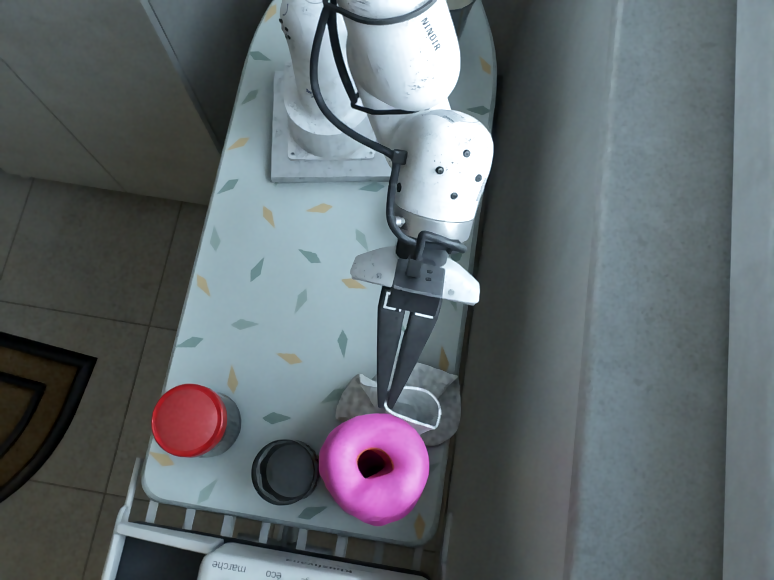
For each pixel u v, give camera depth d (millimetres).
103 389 1743
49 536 1646
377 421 644
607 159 613
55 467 1690
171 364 885
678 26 650
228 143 970
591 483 535
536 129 1184
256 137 972
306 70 770
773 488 439
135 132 1410
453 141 528
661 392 555
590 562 519
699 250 588
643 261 585
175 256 1842
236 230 934
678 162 611
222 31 1335
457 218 557
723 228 594
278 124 960
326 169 941
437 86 496
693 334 568
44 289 1815
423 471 628
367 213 941
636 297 576
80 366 1753
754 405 473
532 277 999
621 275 582
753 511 453
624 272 583
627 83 633
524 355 964
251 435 859
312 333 895
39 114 1403
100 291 1814
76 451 1701
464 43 1016
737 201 547
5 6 1033
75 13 1019
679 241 590
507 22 1690
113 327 1788
